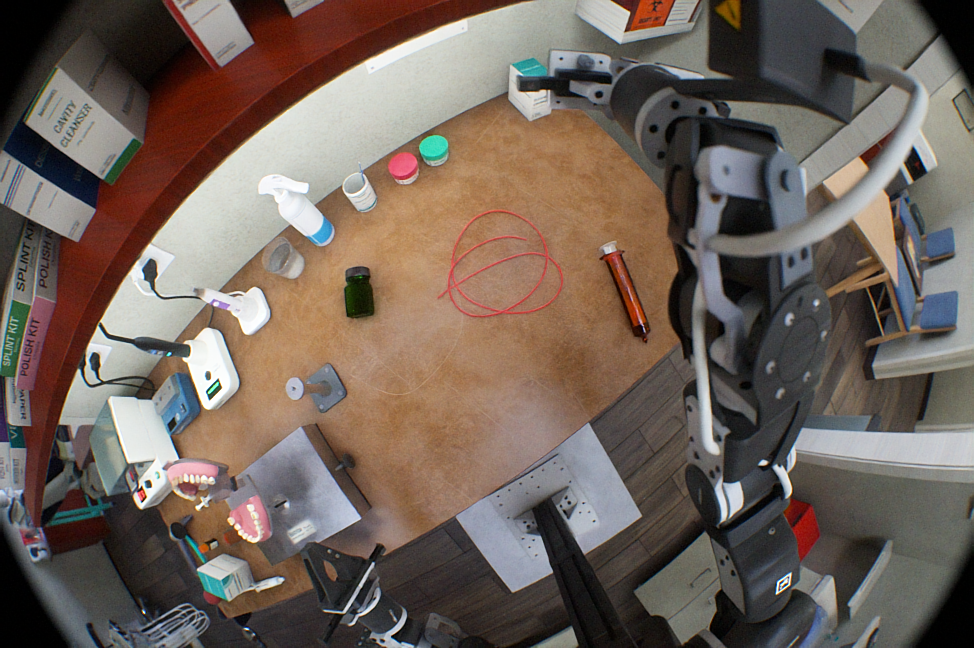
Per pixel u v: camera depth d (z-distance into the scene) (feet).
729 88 0.307
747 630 0.491
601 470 2.804
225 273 1.645
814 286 0.344
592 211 1.780
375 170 1.821
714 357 0.483
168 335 1.555
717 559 0.686
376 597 0.959
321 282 1.703
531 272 1.716
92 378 1.052
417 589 3.912
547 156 1.840
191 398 1.505
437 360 1.639
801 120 1.338
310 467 1.380
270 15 0.472
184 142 0.397
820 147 1.304
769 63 0.185
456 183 1.802
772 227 0.398
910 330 3.020
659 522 4.101
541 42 1.629
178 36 0.447
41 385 0.296
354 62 0.480
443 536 4.087
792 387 0.403
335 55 0.439
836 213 0.176
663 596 3.112
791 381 0.397
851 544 2.001
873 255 2.557
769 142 0.349
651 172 3.247
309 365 1.626
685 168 0.414
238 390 1.593
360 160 1.744
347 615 0.858
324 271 1.713
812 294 0.349
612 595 3.883
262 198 1.444
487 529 2.707
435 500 1.520
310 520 1.331
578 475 2.798
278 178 1.151
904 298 3.120
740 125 0.353
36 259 0.263
